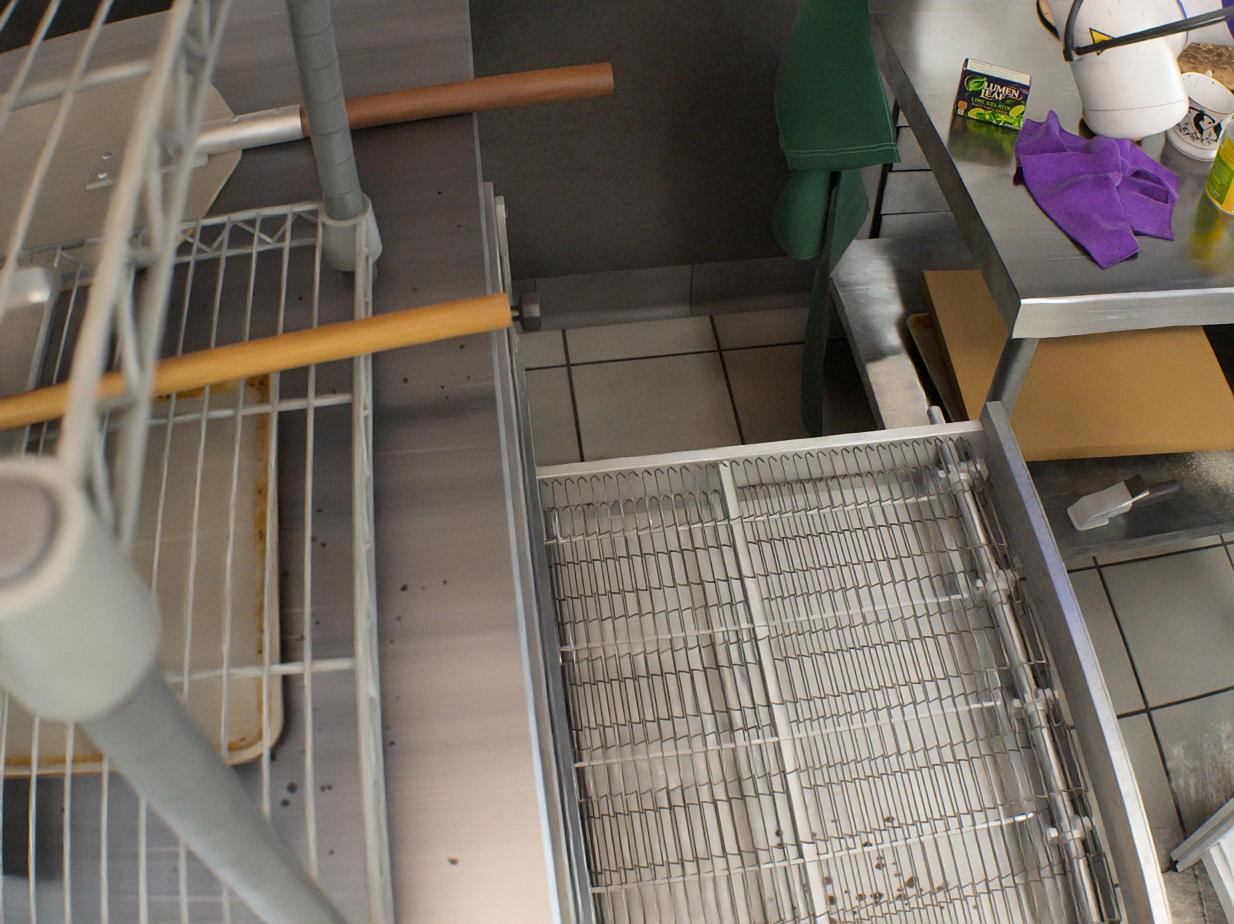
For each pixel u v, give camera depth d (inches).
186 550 27.33
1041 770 43.42
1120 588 80.62
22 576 7.75
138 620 8.95
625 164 83.91
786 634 47.27
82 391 8.91
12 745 24.00
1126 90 34.93
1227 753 72.28
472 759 24.47
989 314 76.51
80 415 8.77
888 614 43.18
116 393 25.07
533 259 90.10
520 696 25.37
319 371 30.89
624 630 47.41
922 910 40.21
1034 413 71.48
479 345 31.41
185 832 11.77
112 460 28.94
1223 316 50.20
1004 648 46.73
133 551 27.29
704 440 88.61
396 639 26.18
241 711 24.85
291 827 23.42
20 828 22.92
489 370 30.88
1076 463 71.86
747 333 95.05
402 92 36.57
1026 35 61.00
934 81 57.68
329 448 29.37
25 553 7.77
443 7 41.62
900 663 41.94
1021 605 44.62
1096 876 38.14
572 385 91.87
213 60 13.91
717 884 41.06
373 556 26.01
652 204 87.29
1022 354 52.84
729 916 40.31
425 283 32.81
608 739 44.57
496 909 22.49
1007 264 49.52
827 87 47.96
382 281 32.88
